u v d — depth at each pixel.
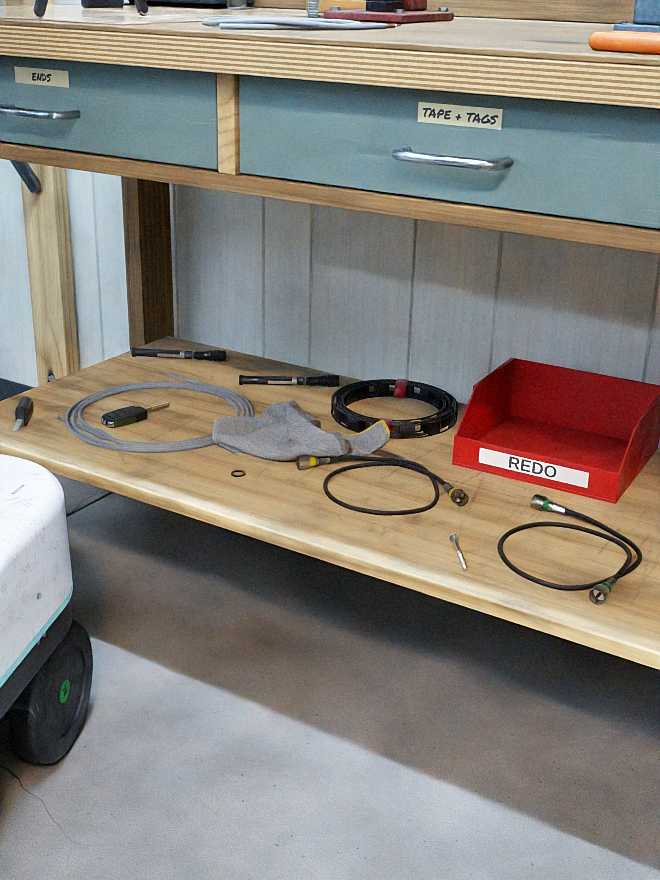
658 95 0.937
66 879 1.267
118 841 1.323
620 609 1.246
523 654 1.703
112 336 2.280
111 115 1.314
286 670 1.651
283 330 2.042
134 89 1.283
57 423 1.711
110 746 1.483
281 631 1.748
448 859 1.308
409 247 1.848
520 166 1.067
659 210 1.011
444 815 1.375
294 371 1.953
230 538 2.027
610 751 1.495
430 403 1.819
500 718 1.556
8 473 1.375
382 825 1.357
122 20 1.305
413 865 1.298
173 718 1.541
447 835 1.344
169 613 1.789
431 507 1.465
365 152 1.151
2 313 2.435
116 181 2.140
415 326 1.891
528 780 1.438
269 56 1.124
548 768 1.461
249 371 1.948
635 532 1.418
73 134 1.355
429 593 1.300
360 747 1.492
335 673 1.647
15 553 1.223
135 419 1.715
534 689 1.621
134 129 1.302
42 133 1.381
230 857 1.303
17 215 2.312
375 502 1.482
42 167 2.170
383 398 1.840
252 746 1.489
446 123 1.093
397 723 1.541
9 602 1.217
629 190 1.019
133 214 1.984
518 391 1.750
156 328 2.093
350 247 1.909
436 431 1.700
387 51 1.054
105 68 1.296
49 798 1.388
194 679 1.626
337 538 1.386
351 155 1.161
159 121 1.279
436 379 1.903
